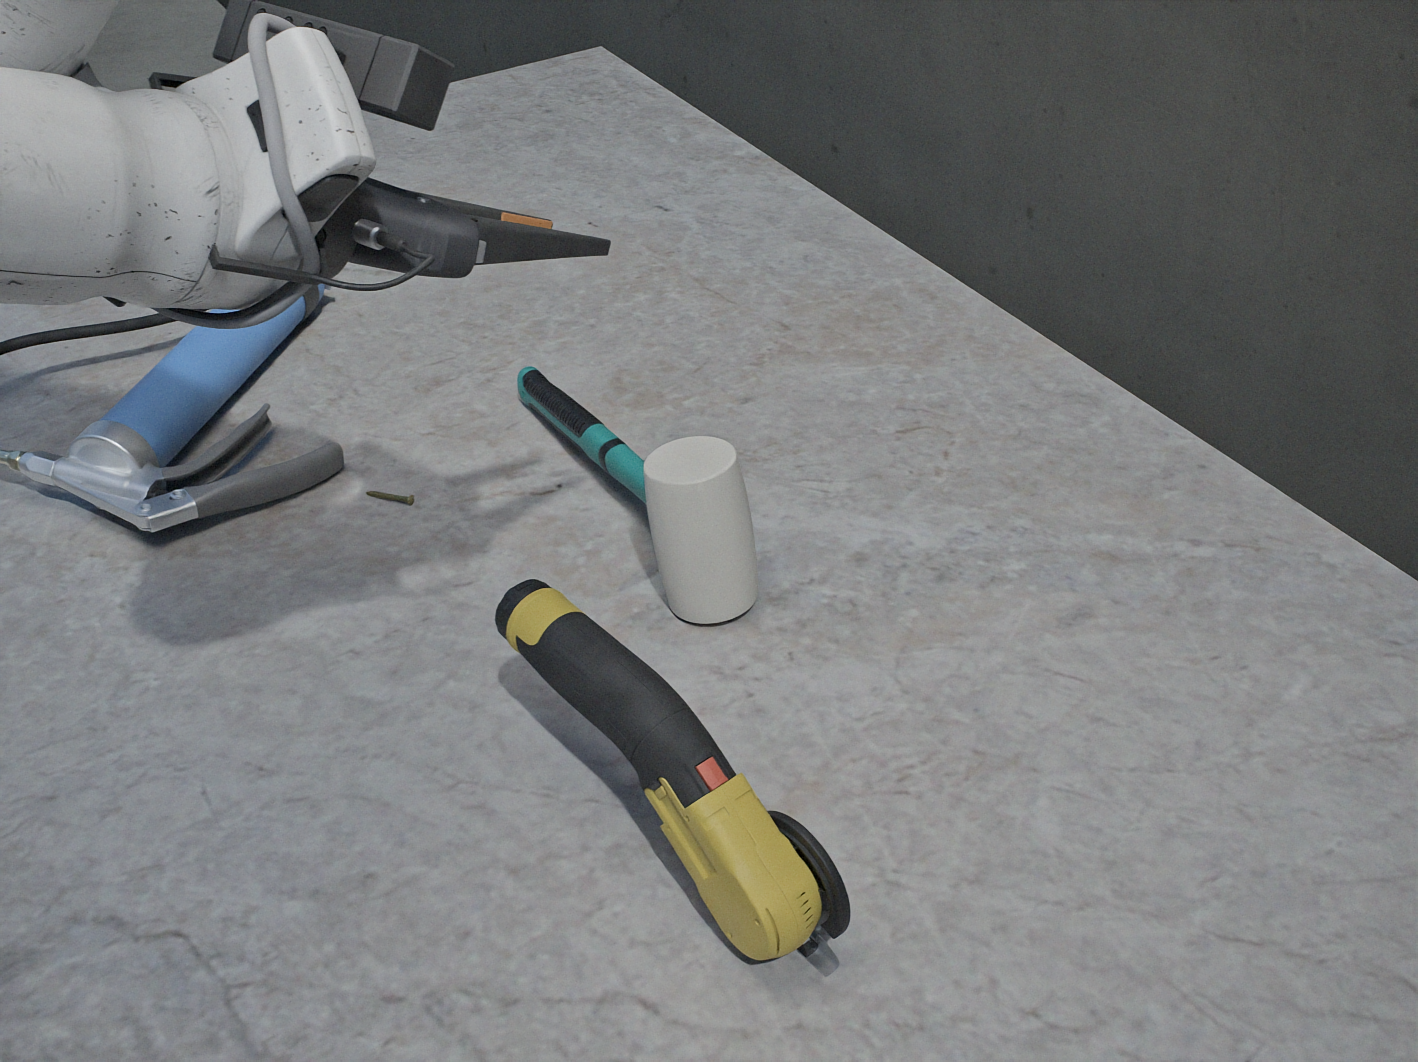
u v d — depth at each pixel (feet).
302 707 3.312
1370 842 2.967
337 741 3.233
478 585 3.610
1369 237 3.871
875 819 3.038
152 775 3.170
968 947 2.802
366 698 3.329
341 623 3.518
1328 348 4.098
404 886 2.936
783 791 3.099
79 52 2.093
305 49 2.095
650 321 4.507
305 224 2.110
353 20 10.324
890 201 5.621
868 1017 2.694
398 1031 2.692
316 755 3.203
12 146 1.864
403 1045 2.671
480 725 3.260
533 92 5.799
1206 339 4.474
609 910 2.882
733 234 4.906
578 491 3.882
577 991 2.747
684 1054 2.645
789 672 3.363
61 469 3.766
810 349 4.371
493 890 2.924
